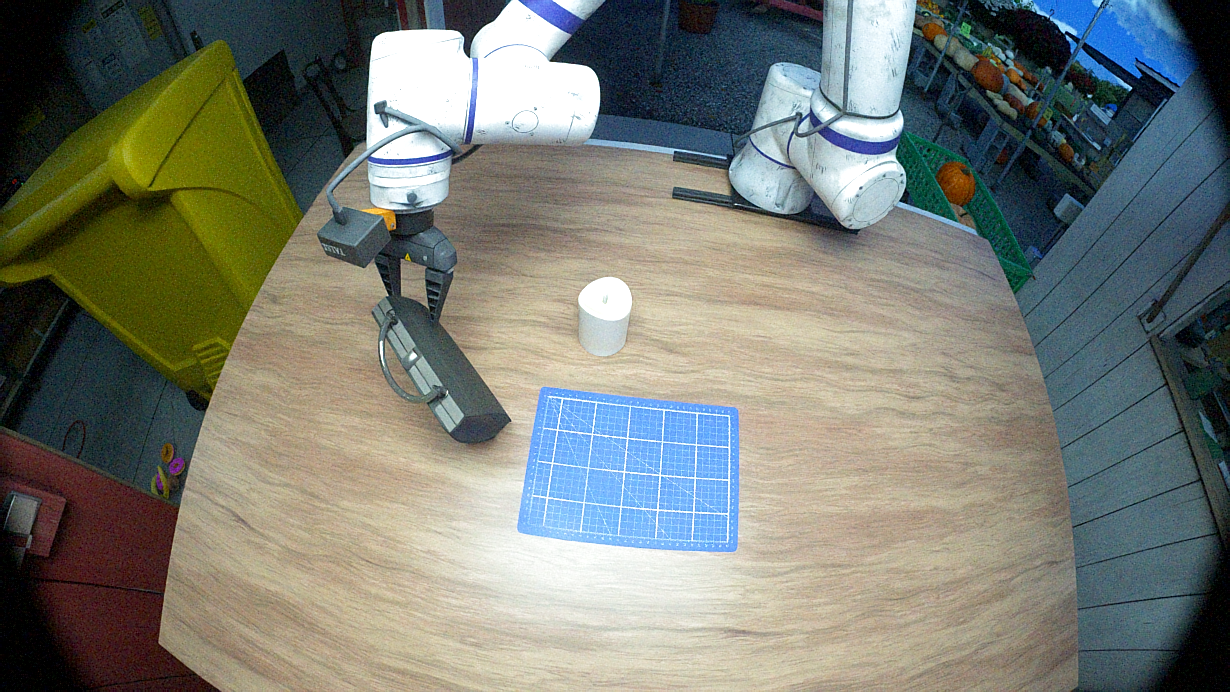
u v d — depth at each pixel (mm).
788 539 554
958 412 676
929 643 448
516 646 456
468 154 475
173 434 1254
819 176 651
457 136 397
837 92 499
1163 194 630
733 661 459
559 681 435
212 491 483
